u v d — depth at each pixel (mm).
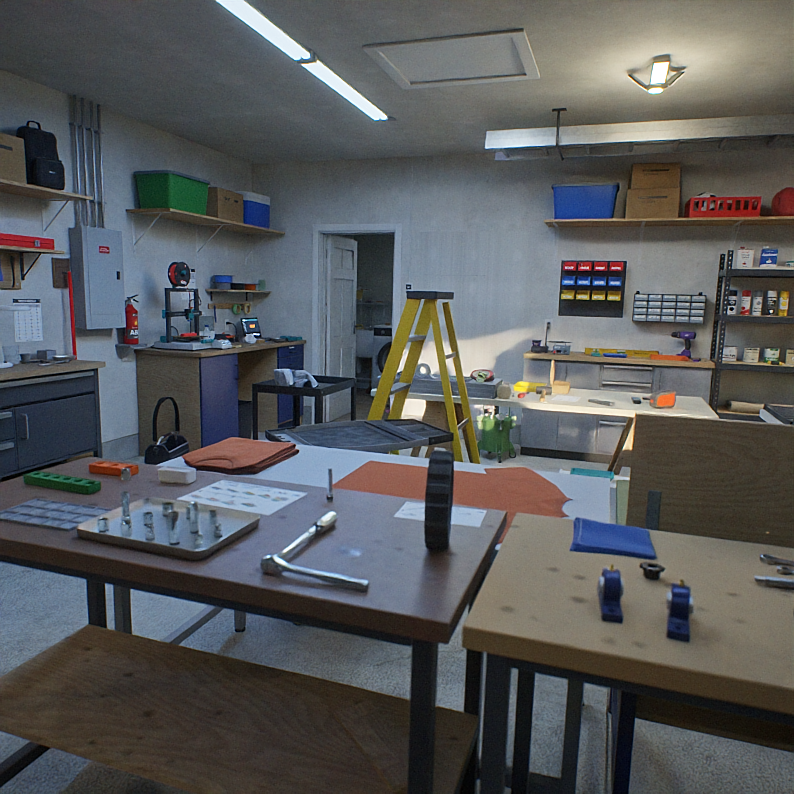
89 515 1350
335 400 7029
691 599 951
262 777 1273
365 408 7824
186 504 1391
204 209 5327
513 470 2161
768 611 1012
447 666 2402
